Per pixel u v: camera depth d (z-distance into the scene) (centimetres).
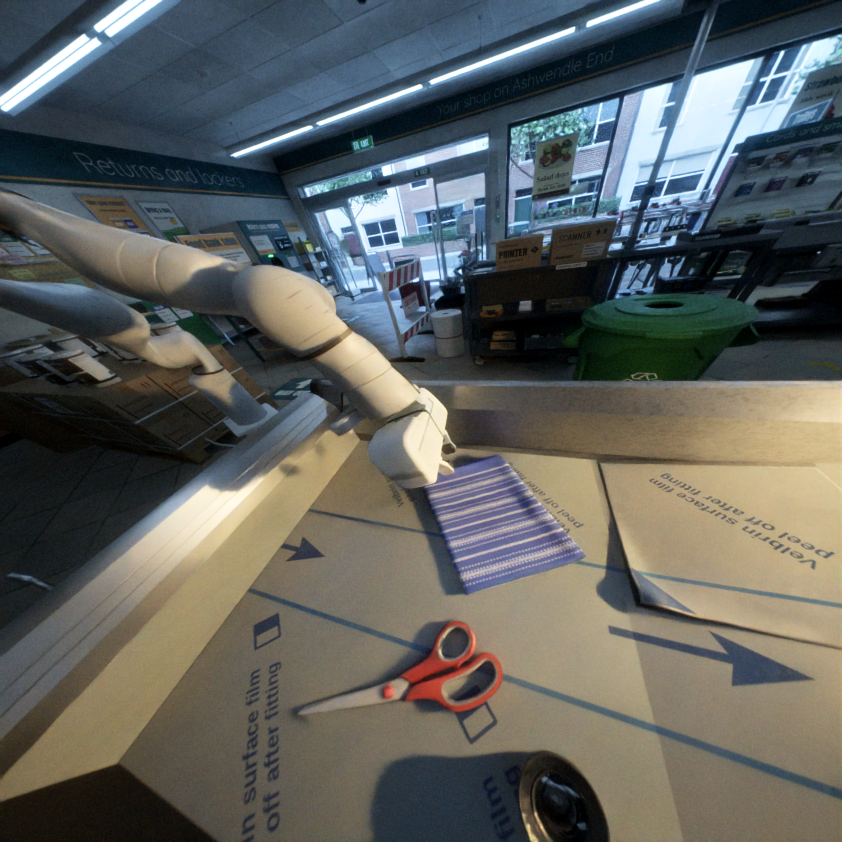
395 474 26.7
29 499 174.9
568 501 42.9
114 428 163.6
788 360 175.1
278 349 317.9
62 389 147.2
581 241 154.5
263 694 29.2
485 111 409.0
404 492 49.4
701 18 314.3
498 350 223.7
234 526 36.1
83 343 189.4
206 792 24.3
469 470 49.5
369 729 25.9
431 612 33.2
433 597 34.5
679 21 318.8
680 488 40.0
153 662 28.8
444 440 35.4
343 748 25.2
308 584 38.2
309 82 316.5
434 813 21.7
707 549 32.9
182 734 27.6
